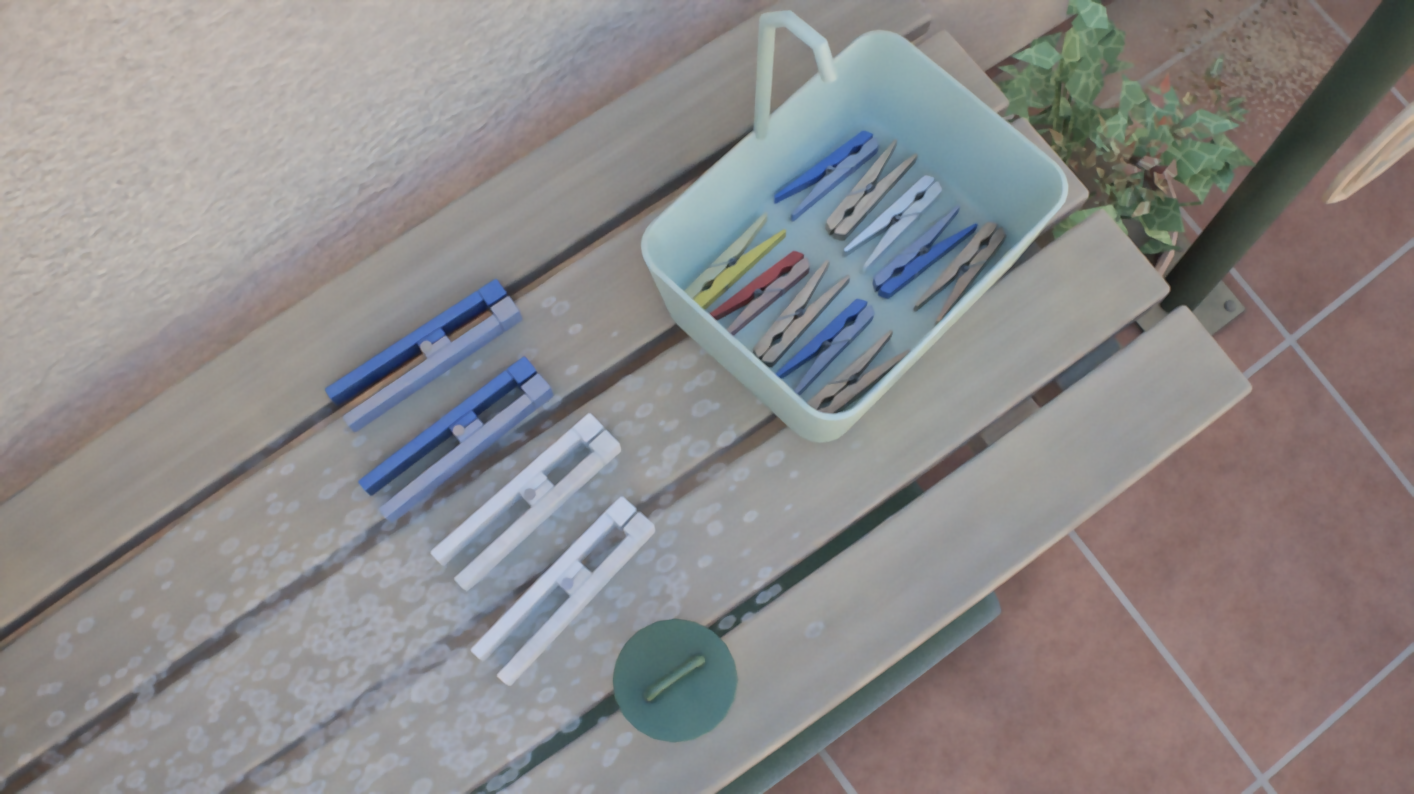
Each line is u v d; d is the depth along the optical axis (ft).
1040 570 4.018
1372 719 3.888
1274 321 4.242
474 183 3.029
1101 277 2.686
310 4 2.166
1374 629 3.965
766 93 2.299
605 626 2.491
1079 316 2.662
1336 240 4.323
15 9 1.752
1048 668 3.936
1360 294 4.270
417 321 2.655
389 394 2.556
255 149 2.404
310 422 2.632
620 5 2.774
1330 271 4.292
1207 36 4.524
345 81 2.407
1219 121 3.104
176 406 2.605
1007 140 2.479
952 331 2.652
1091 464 2.579
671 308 2.537
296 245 2.771
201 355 2.890
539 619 2.494
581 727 3.597
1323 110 2.985
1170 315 2.666
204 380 2.620
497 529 2.540
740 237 2.656
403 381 2.563
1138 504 4.074
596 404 2.608
